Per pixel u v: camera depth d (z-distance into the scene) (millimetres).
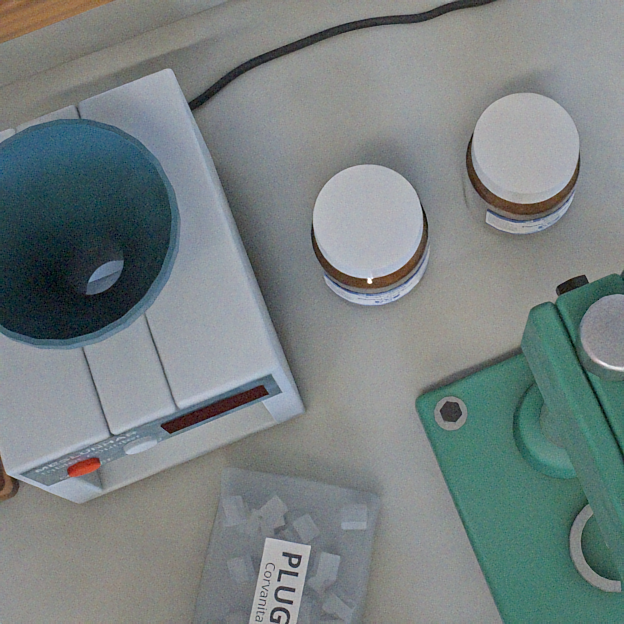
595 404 466
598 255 706
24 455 543
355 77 744
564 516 640
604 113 737
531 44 752
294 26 756
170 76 608
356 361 684
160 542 649
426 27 756
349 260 633
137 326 564
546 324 476
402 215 641
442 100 739
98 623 634
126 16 728
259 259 704
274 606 609
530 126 659
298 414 665
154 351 561
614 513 458
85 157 560
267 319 623
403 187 647
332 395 678
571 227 712
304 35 754
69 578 642
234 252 577
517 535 636
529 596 626
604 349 456
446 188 720
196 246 578
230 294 570
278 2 761
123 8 719
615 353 455
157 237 549
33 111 735
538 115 661
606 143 730
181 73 745
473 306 695
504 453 651
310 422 672
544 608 623
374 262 633
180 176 590
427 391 679
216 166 724
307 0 762
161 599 639
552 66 747
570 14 759
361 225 639
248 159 726
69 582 641
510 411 659
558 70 746
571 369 470
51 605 637
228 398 567
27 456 543
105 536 650
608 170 724
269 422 662
